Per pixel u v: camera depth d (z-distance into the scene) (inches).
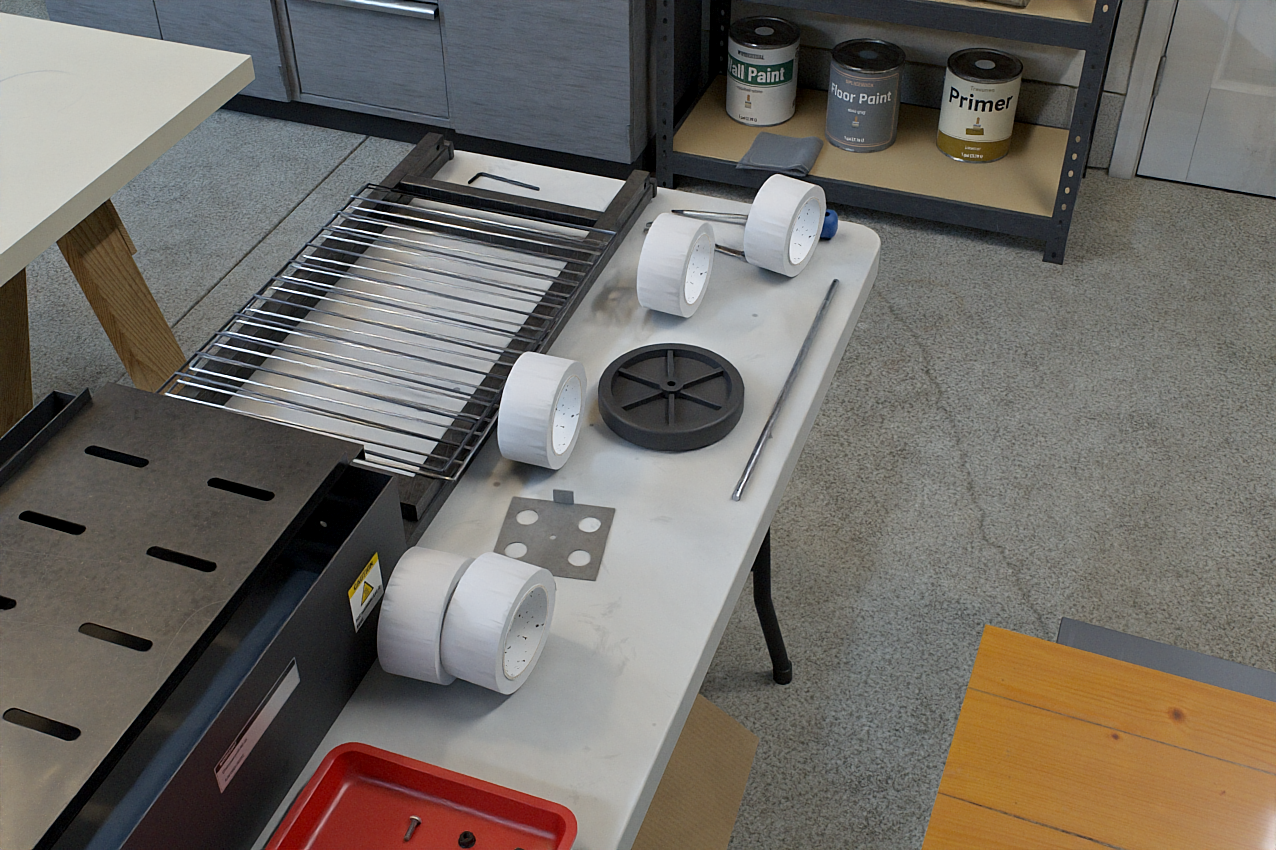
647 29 121.00
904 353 110.35
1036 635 88.69
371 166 132.18
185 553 44.79
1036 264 119.41
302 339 63.20
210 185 129.80
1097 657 40.50
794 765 81.46
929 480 99.44
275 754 43.82
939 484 99.12
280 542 44.69
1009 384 107.40
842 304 64.94
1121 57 123.67
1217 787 37.17
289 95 133.78
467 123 128.23
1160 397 106.13
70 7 135.89
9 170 71.77
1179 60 122.21
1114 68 124.45
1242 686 39.83
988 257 120.24
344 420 56.20
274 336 62.22
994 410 105.11
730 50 126.76
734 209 71.08
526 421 54.09
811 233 67.09
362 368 58.18
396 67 128.37
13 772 38.58
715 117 130.62
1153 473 99.84
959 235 122.81
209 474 47.56
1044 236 118.42
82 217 70.80
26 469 47.80
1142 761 37.81
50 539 45.29
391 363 61.86
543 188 72.70
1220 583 91.91
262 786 43.47
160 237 123.35
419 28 125.05
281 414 59.31
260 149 134.67
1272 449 101.66
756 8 132.48
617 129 123.20
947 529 95.78
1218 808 36.69
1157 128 126.43
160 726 47.12
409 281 66.53
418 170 71.83
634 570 52.45
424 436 54.98
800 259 66.64
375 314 64.58
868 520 96.47
